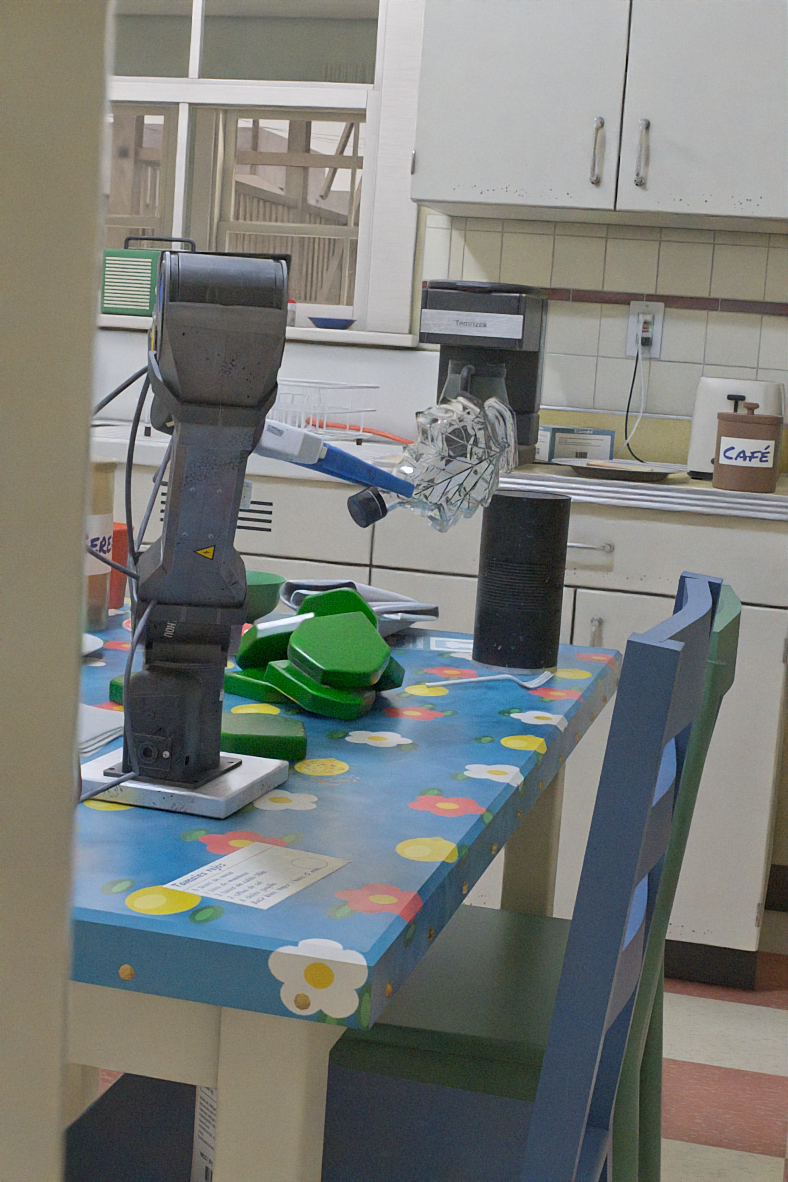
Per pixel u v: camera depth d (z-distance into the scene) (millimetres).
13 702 151
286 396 3782
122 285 3845
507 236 3645
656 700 1102
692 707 1247
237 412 1165
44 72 144
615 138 3252
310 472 3170
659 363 3598
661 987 2064
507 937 2019
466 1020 1759
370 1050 1755
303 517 3204
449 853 1253
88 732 1515
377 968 1042
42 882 160
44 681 156
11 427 145
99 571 2039
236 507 1244
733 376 3564
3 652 148
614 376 3623
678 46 3205
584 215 3419
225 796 1299
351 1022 1038
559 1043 1144
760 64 3172
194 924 1064
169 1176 1388
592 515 3072
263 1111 1117
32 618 153
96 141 155
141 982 1070
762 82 3175
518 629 1962
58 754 161
